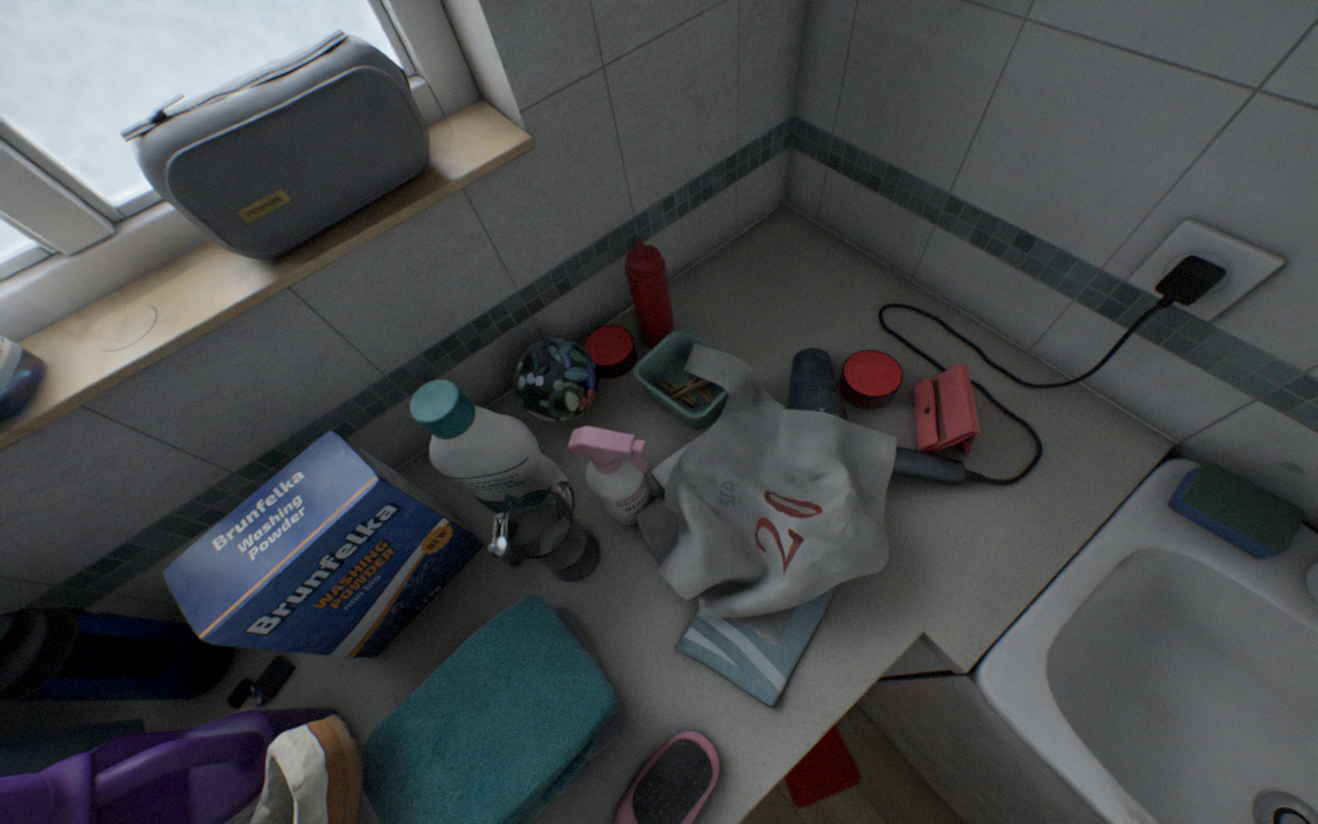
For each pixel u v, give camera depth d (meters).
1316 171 0.410
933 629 0.568
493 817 0.444
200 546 0.466
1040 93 0.524
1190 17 0.413
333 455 0.496
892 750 1.237
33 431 0.428
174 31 0.431
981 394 0.699
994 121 0.574
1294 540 0.568
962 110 0.593
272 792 0.443
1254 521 0.553
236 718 0.497
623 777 0.536
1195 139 0.454
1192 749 0.597
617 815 0.510
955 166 0.641
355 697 0.607
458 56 0.543
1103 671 0.640
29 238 0.449
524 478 0.592
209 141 0.390
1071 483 0.627
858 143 0.732
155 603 0.642
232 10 0.444
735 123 0.726
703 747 0.526
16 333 0.468
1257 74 0.403
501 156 0.525
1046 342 0.692
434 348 0.653
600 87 0.562
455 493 0.723
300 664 0.633
